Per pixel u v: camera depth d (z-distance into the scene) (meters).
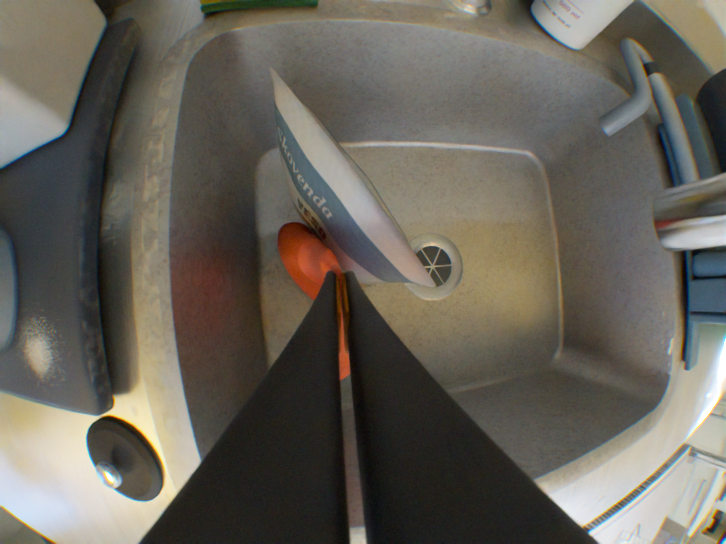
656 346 0.223
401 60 0.219
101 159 0.134
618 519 0.348
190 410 0.151
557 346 0.390
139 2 0.153
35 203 0.114
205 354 0.186
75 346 0.116
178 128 0.157
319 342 0.065
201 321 0.187
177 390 0.148
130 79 0.152
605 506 0.185
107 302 0.147
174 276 0.156
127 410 0.145
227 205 0.253
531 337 0.384
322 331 0.070
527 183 0.394
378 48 0.204
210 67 0.180
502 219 0.386
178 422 0.147
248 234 0.316
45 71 0.076
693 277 0.192
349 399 0.353
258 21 0.163
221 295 0.228
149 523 0.139
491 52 0.202
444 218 0.376
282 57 0.203
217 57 0.178
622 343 0.276
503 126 0.329
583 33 0.168
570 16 0.158
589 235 0.328
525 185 0.394
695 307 0.178
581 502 0.180
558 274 0.392
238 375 0.244
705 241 0.056
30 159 0.113
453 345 0.370
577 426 0.222
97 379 0.122
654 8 0.129
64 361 0.114
